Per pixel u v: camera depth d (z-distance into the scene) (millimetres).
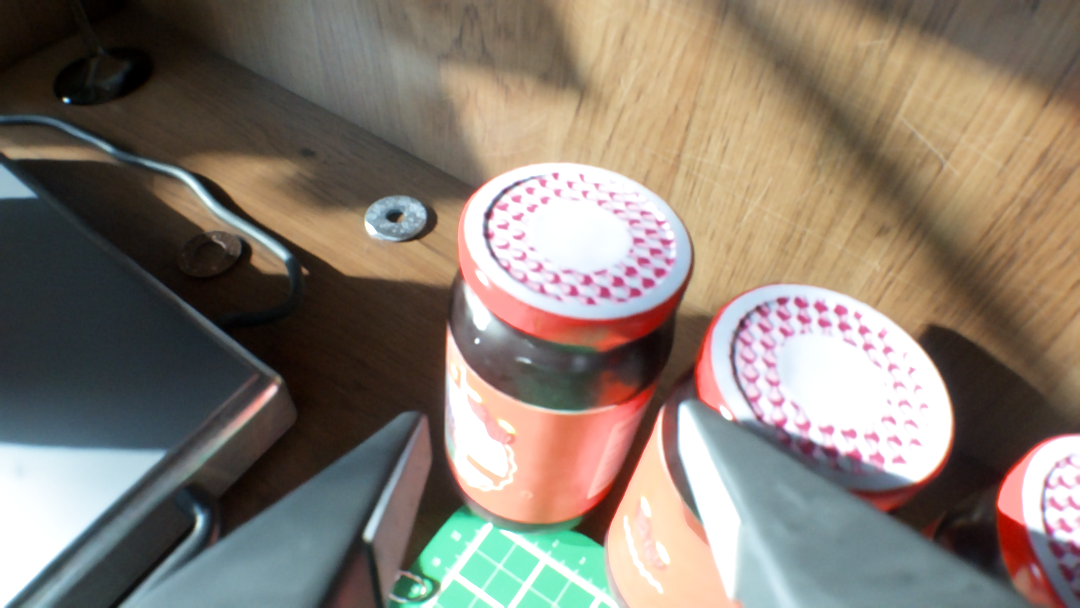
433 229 369
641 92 285
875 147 241
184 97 427
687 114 279
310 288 337
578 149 327
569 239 188
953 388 288
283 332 319
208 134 405
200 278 333
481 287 174
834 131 246
